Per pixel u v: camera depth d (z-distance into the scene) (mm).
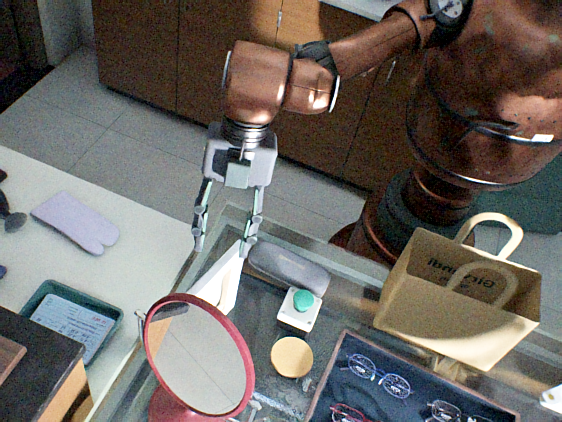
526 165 1352
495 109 1225
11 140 2411
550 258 2472
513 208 2422
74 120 2544
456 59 1228
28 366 824
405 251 1015
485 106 1231
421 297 958
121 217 1313
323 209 2443
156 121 2623
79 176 2346
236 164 723
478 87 1214
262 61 669
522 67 1141
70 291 1146
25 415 781
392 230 1742
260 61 669
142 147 2506
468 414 984
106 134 2521
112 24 2335
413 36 1137
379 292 1155
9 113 2508
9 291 1152
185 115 2550
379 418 954
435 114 1340
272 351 995
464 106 1262
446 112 1304
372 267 1173
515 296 1035
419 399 987
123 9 2259
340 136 2300
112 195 1349
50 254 1221
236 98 689
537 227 2518
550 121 1224
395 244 1759
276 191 2466
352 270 1160
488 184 1420
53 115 2543
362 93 2116
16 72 2683
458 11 1176
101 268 1219
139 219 1317
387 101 2100
